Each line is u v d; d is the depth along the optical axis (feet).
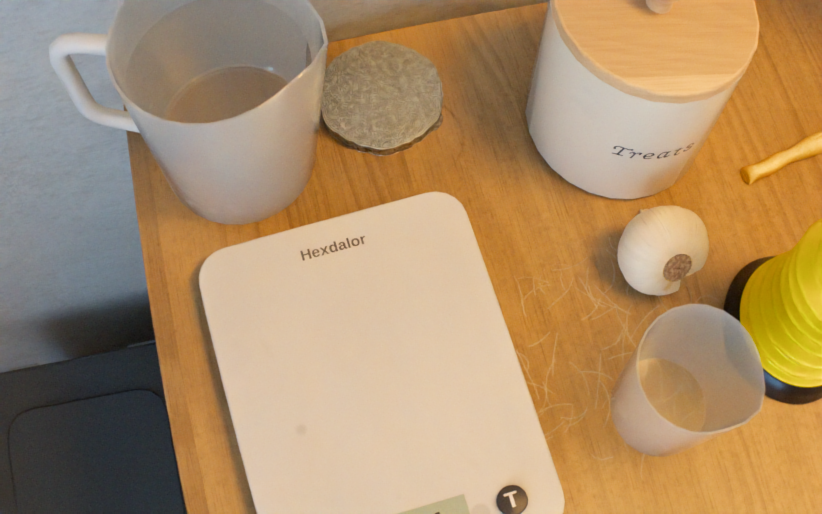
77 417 3.118
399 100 2.102
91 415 3.122
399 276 1.921
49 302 3.293
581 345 1.932
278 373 1.845
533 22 2.226
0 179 2.477
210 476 1.826
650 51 1.678
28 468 3.046
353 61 2.139
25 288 3.138
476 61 2.181
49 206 2.684
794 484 1.820
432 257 1.937
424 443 1.797
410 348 1.866
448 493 1.761
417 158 2.086
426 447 1.794
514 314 1.956
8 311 3.273
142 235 2.014
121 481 3.040
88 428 3.105
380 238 1.951
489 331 1.880
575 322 1.951
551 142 1.994
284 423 1.808
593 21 1.700
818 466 1.834
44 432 3.095
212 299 1.899
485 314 1.893
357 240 1.948
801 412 1.878
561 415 1.878
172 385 1.893
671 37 1.691
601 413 1.880
